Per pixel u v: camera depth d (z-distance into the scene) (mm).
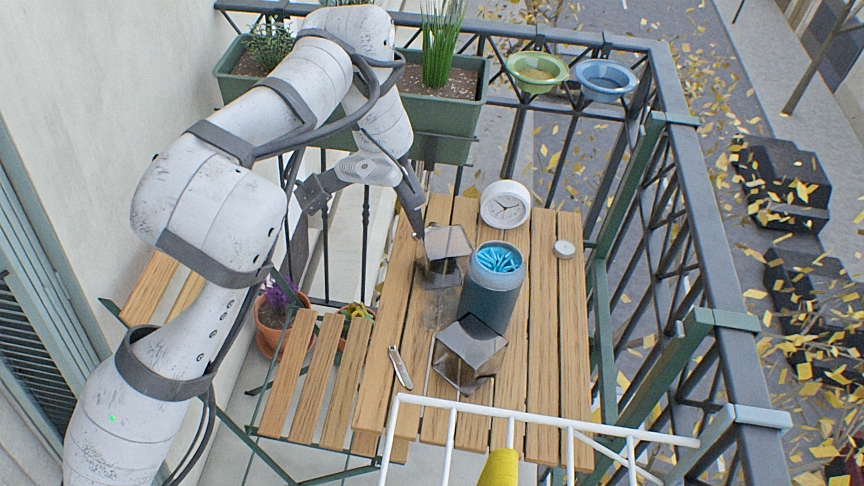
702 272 743
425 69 1115
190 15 1134
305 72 572
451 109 1092
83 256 921
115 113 941
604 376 1004
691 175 858
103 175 938
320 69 583
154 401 503
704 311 690
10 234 796
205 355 512
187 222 451
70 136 838
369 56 652
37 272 867
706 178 854
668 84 1020
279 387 1287
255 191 460
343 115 1153
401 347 1002
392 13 1188
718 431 618
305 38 624
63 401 1107
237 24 1372
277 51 1157
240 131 531
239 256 459
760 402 616
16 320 924
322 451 1681
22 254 827
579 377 960
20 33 704
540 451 879
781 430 595
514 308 1053
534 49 1149
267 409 1253
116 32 903
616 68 1116
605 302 1107
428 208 1221
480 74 1190
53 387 1078
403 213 1211
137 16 952
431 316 1042
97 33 856
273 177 1870
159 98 1073
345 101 736
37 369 1076
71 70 813
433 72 1123
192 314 482
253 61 1214
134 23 947
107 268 997
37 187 786
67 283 926
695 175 858
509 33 1141
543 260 1126
